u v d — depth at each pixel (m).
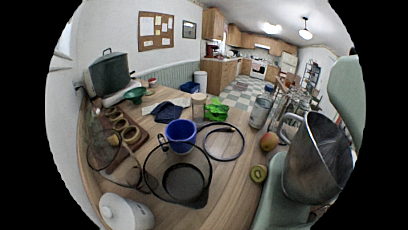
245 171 0.211
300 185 0.062
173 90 0.604
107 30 0.462
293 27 1.344
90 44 0.356
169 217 0.104
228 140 0.304
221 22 1.933
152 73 1.311
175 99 0.505
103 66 0.284
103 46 0.523
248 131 0.337
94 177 0.099
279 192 0.119
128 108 0.417
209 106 0.391
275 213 0.077
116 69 0.358
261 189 0.160
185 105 0.447
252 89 3.129
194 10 1.420
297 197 0.059
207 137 0.313
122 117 0.325
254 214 0.106
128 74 0.470
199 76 2.077
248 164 0.228
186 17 1.367
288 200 0.091
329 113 1.479
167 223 0.089
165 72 1.532
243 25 2.926
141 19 0.751
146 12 0.741
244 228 0.078
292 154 0.112
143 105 0.448
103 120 0.293
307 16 0.512
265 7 1.071
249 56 4.577
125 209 0.052
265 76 4.161
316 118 0.136
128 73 0.469
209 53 2.352
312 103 0.951
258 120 0.324
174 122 0.267
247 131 0.338
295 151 0.106
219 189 0.174
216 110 0.370
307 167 0.065
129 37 0.764
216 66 2.173
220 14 1.742
